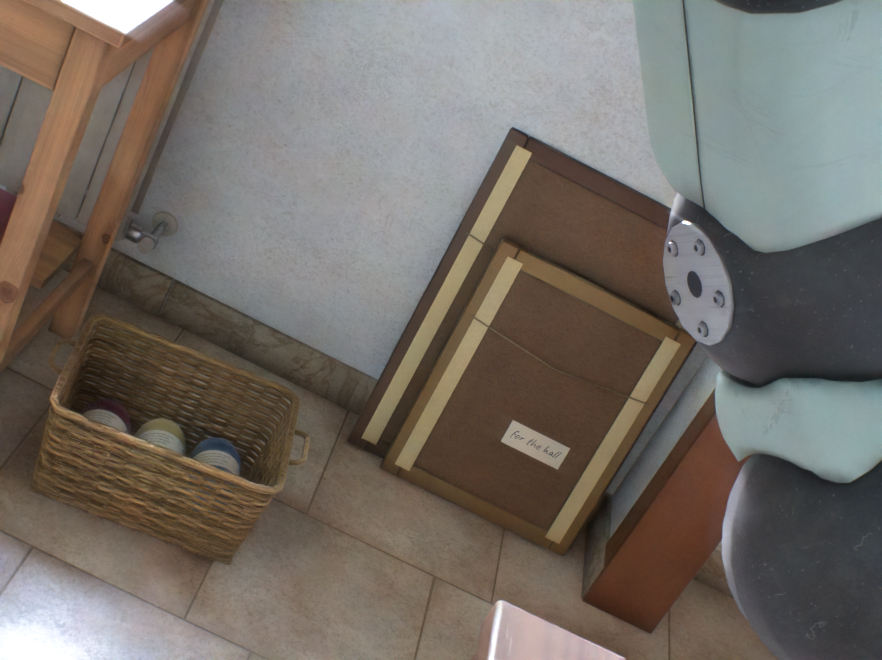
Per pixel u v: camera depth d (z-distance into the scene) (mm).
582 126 2089
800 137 252
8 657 1599
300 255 2263
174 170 2228
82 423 1764
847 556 282
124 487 1826
